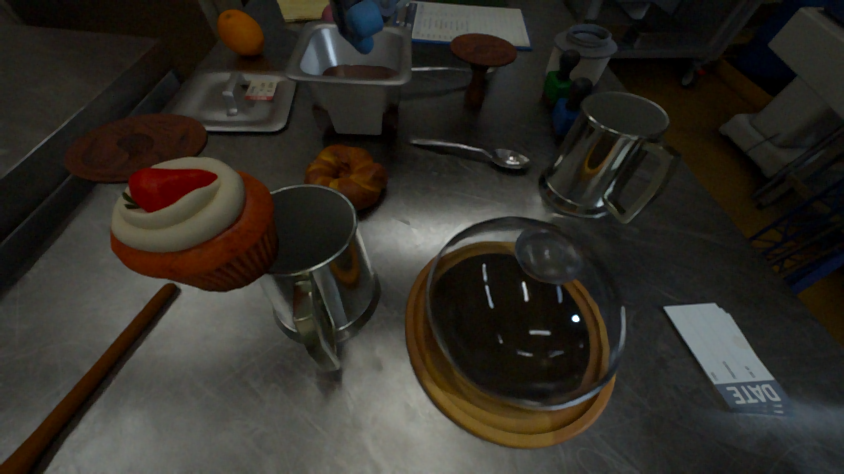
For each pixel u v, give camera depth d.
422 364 0.282
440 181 0.449
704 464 0.267
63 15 1.837
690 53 2.201
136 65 0.494
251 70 0.585
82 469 0.246
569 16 0.842
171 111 0.507
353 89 0.429
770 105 1.755
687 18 2.524
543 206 0.429
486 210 0.419
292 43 0.673
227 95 0.497
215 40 1.925
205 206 0.165
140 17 1.839
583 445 0.267
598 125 0.341
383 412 0.272
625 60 2.617
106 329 0.304
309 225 0.307
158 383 0.279
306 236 0.319
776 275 0.381
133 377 0.281
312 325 0.203
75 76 0.457
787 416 0.291
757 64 2.245
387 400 0.277
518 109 0.572
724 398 0.293
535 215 0.419
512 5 0.873
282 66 0.615
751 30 2.607
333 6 0.222
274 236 0.208
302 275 0.217
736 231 0.419
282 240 0.300
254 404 0.272
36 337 0.299
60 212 0.391
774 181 1.604
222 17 0.579
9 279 0.348
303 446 0.256
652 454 0.268
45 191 0.377
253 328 0.309
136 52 0.507
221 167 0.179
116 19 1.847
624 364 0.309
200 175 0.169
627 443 0.271
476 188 0.444
